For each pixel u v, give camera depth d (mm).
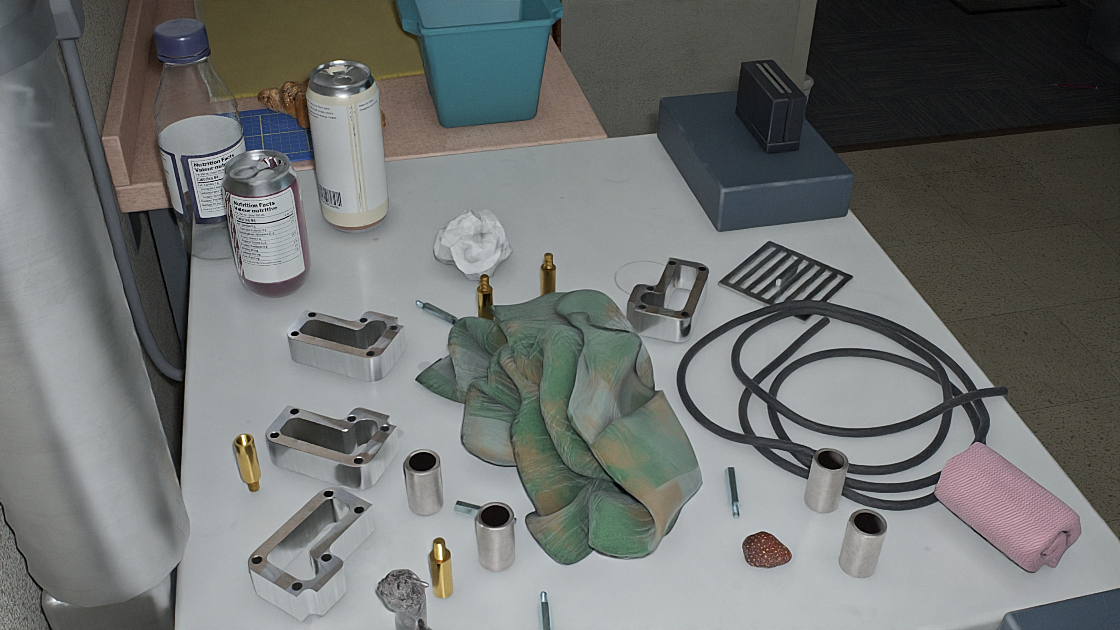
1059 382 2318
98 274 571
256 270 958
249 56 1421
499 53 1227
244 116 1295
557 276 1018
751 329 948
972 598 732
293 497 796
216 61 1408
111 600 679
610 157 1194
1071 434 2192
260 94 1293
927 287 2583
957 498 759
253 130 1268
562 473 776
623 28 2725
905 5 3960
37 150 514
